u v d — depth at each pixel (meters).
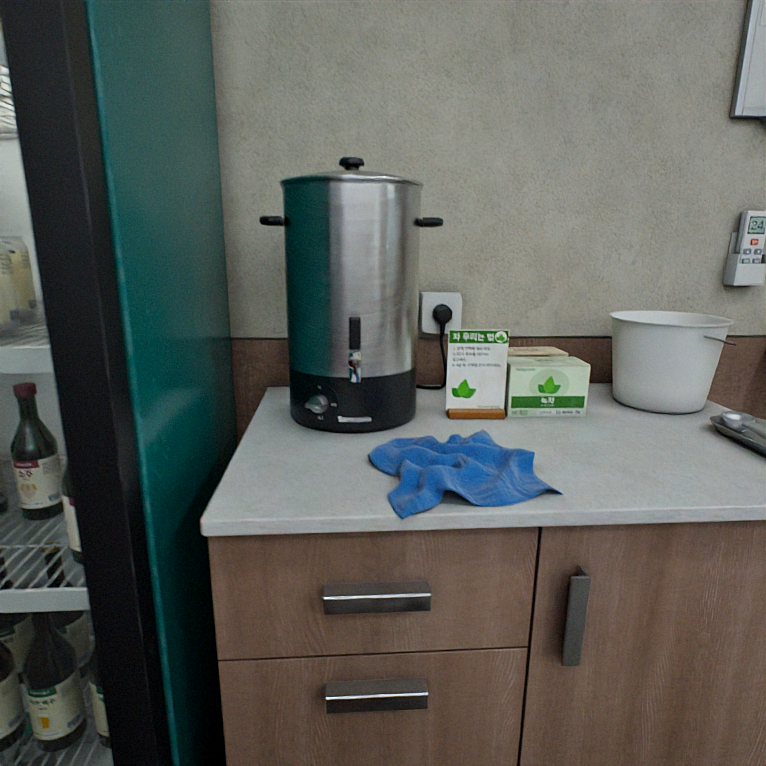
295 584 0.658
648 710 0.747
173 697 0.727
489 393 0.976
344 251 0.809
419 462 0.743
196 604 0.845
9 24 0.456
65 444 0.557
